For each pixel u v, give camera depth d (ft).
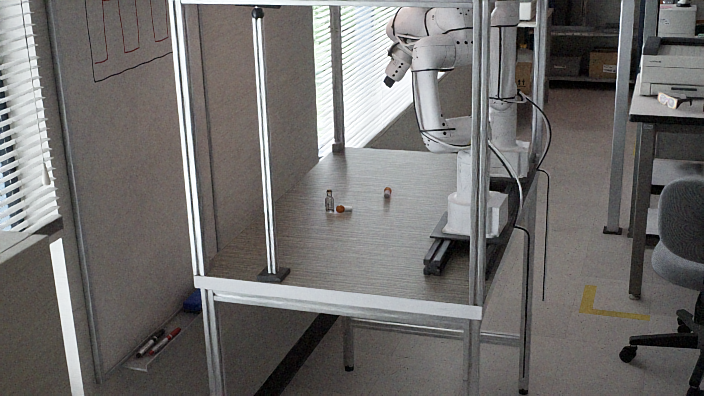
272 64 9.987
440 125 7.184
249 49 9.409
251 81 9.518
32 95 6.348
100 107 6.935
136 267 7.609
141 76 7.442
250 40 9.414
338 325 12.461
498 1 8.466
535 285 13.445
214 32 8.657
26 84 6.334
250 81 9.495
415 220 8.299
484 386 10.910
